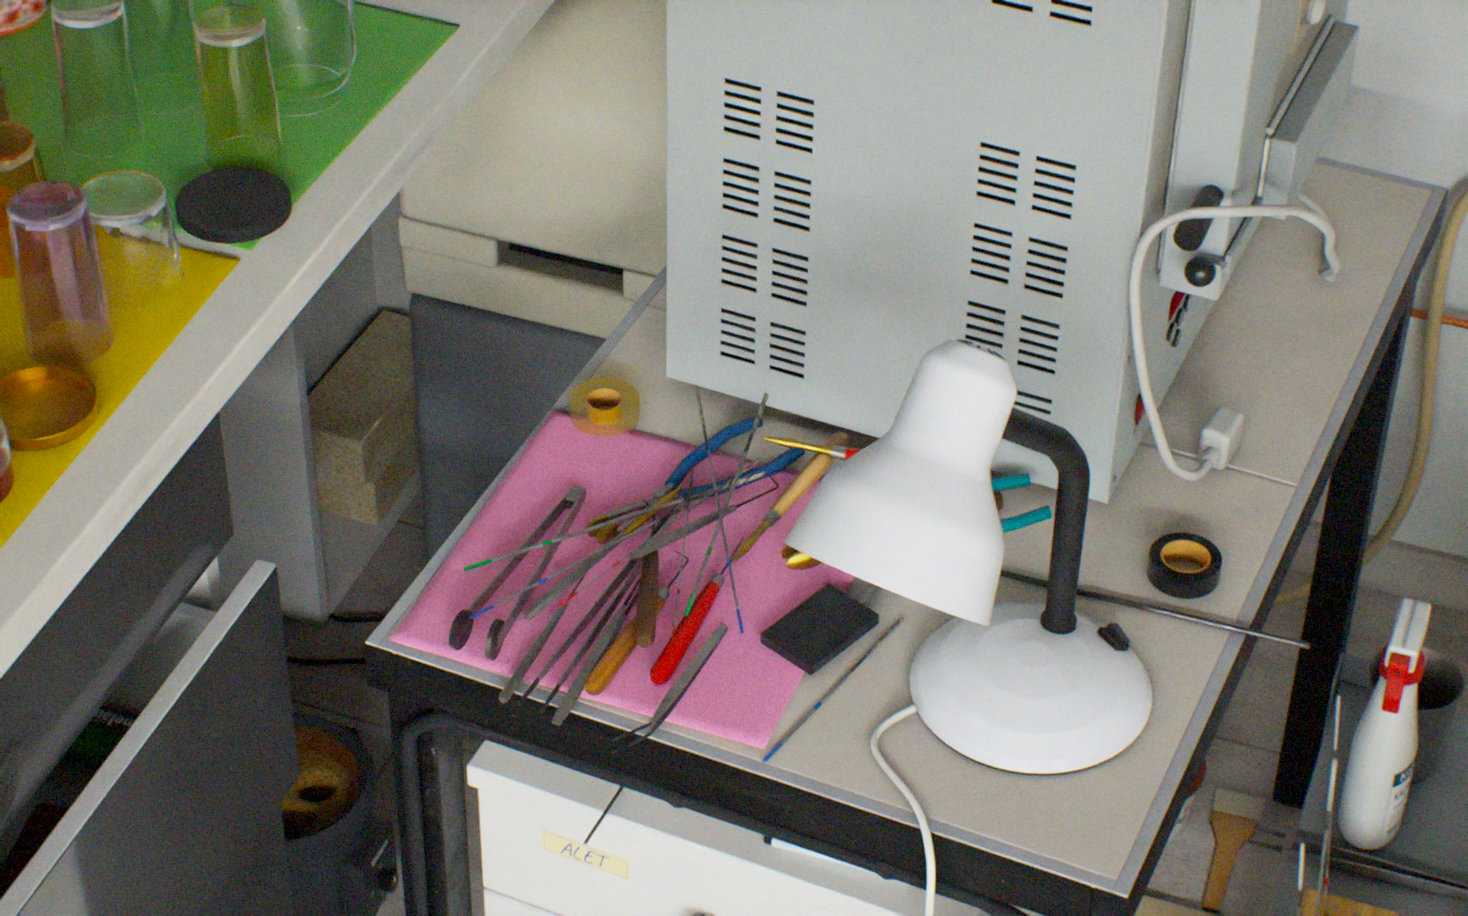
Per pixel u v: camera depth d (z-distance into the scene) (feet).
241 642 7.278
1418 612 7.756
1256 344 7.884
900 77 6.825
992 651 6.779
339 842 9.160
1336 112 7.409
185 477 7.030
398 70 8.029
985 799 6.554
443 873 7.397
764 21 6.902
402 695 7.006
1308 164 7.211
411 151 7.790
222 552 10.547
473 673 6.873
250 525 10.406
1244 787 9.979
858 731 6.723
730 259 7.423
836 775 6.612
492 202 9.076
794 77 6.957
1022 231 6.925
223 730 7.296
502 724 6.907
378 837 9.344
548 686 6.832
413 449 11.114
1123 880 6.366
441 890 7.439
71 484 6.648
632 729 6.728
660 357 7.833
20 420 6.811
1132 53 6.518
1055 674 6.716
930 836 6.465
